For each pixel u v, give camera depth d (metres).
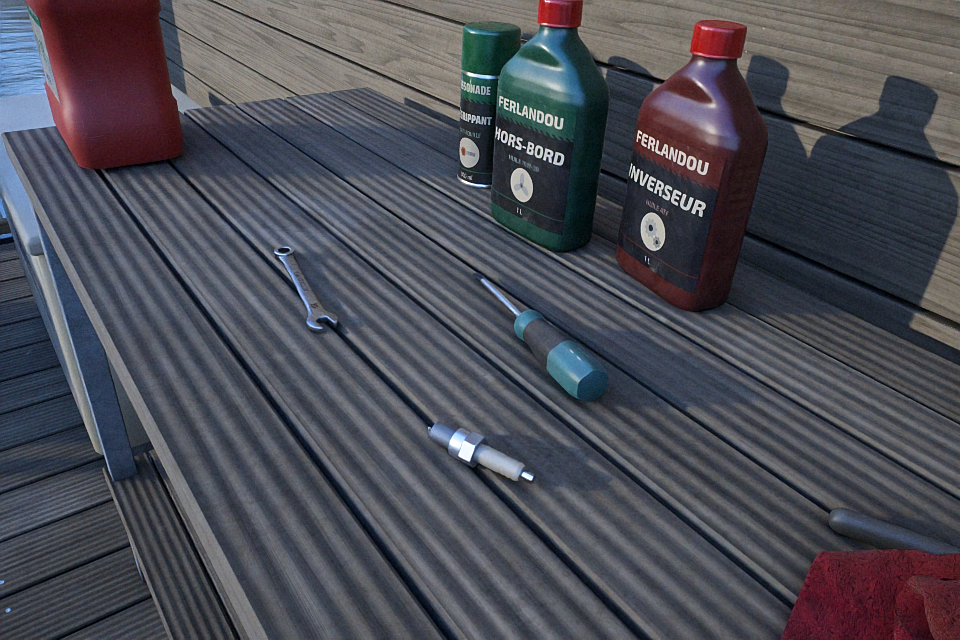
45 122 1.729
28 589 1.343
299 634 0.347
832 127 0.658
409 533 0.403
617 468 0.455
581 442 0.474
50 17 0.747
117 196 0.809
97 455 1.650
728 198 0.566
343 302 0.614
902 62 0.595
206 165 0.878
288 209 0.776
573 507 0.425
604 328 0.596
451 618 0.358
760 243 0.753
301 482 0.433
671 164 0.591
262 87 1.778
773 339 0.593
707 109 0.554
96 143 0.819
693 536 0.410
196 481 0.430
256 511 0.412
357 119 1.065
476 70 0.785
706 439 0.482
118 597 1.336
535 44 0.650
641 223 0.642
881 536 0.401
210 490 0.424
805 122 0.694
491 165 0.838
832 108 0.653
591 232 0.722
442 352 0.556
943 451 0.482
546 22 0.637
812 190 0.690
